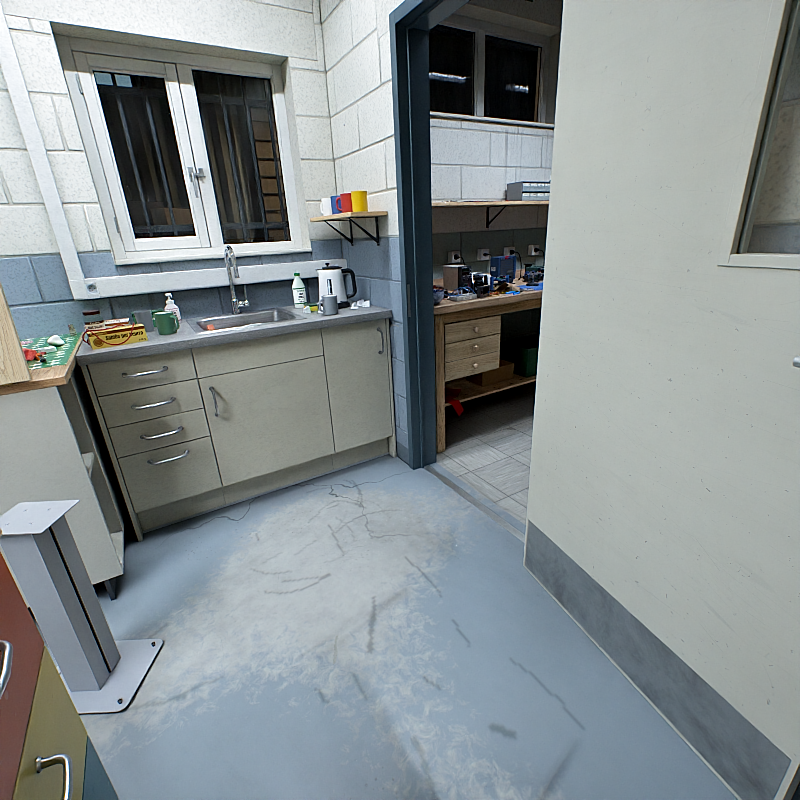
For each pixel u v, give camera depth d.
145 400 1.842
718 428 0.903
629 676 1.275
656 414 1.037
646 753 1.111
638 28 0.916
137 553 1.927
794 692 0.852
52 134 1.860
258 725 1.220
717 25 0.779
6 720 0.572
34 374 1.423
